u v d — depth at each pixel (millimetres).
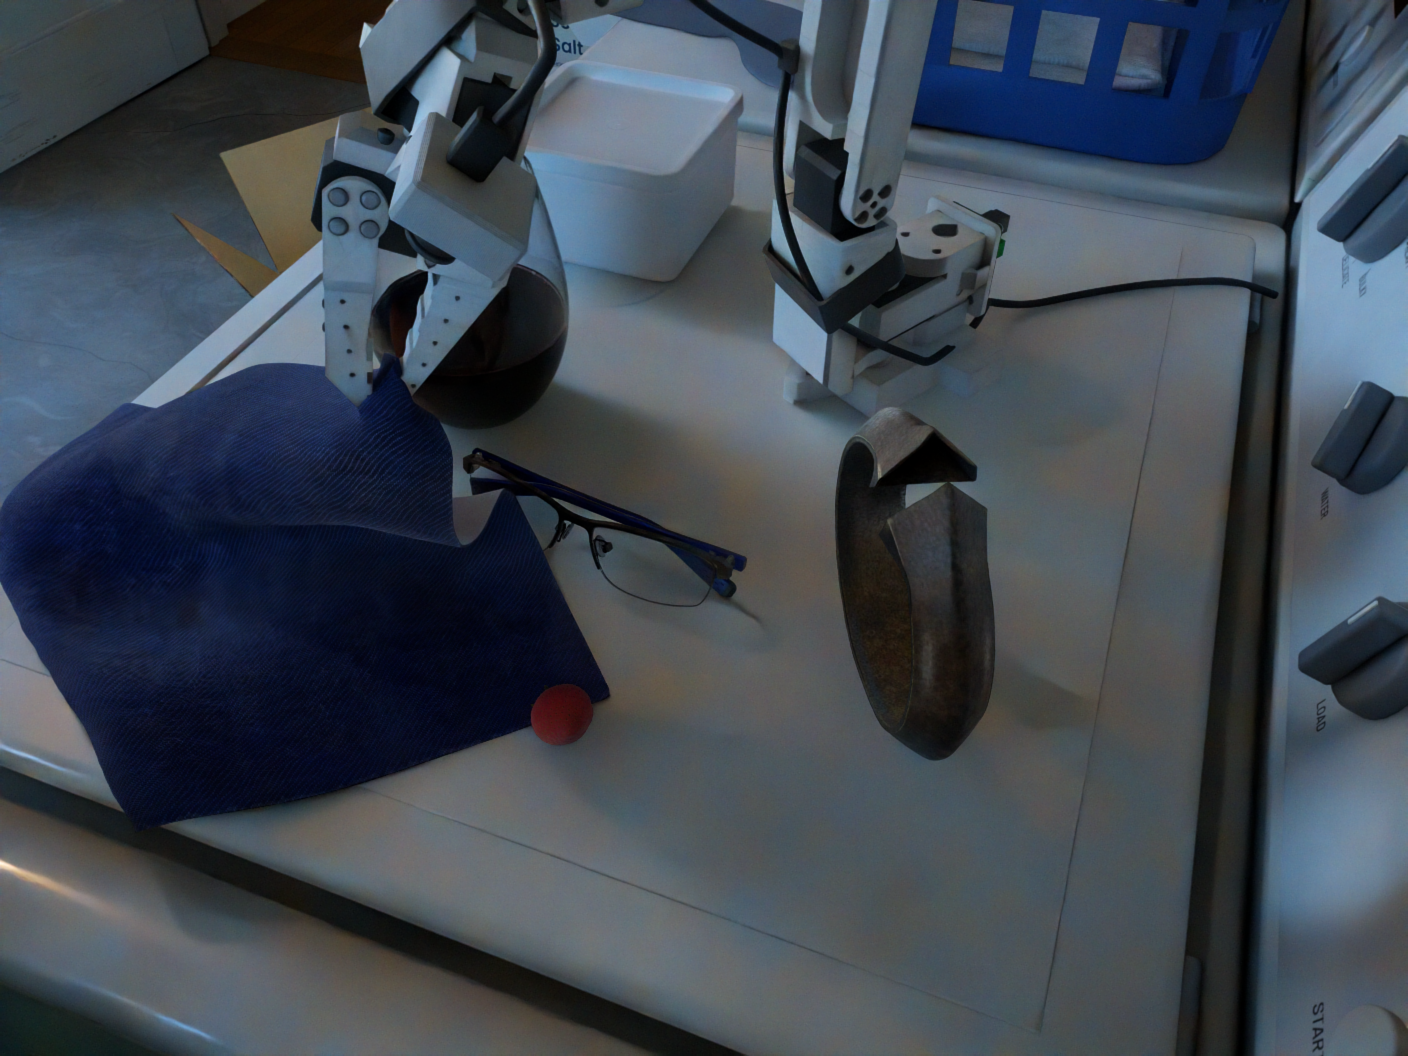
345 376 436
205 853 466
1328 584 477
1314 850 398
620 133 673
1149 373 623
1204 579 519
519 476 538
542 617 500
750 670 481
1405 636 393
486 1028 401
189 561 514
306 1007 406
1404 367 512
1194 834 433
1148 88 865
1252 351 684
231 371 626
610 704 469
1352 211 601
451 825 432
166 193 2625
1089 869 420
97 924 428
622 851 423
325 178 390
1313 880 390
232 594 499
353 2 3401
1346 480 486
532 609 503
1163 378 621
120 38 2854
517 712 464
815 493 557
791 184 766
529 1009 405
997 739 457
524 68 370
